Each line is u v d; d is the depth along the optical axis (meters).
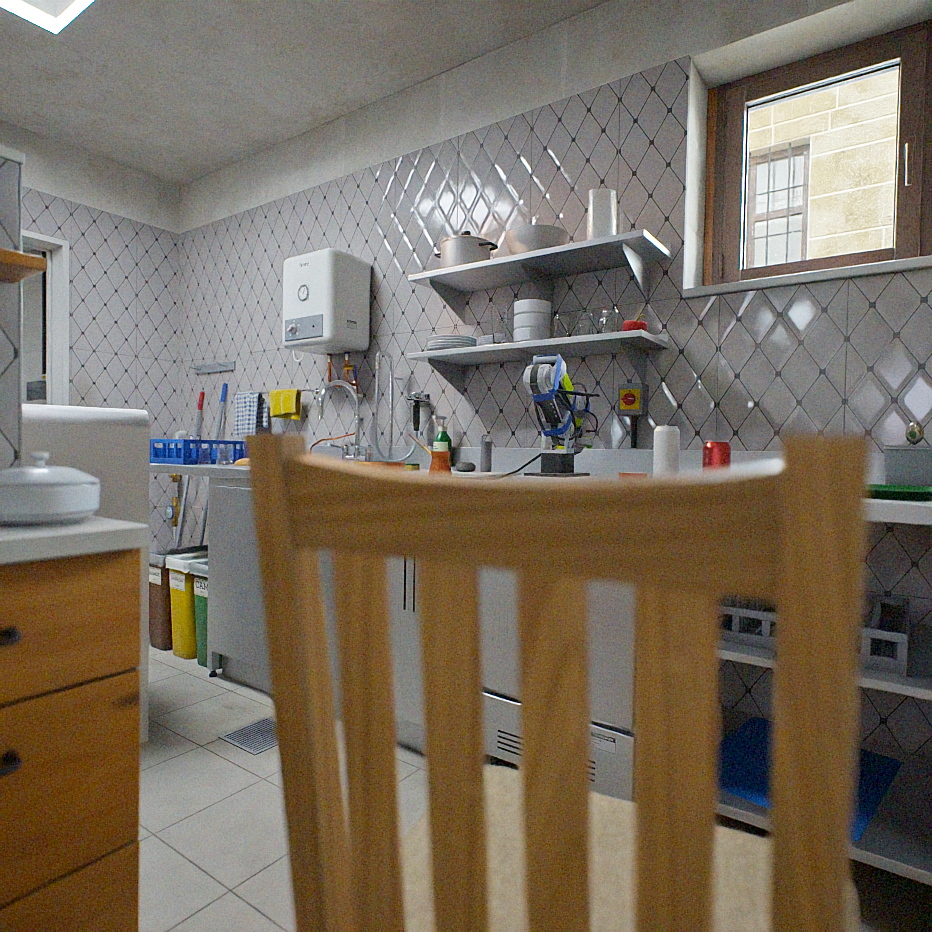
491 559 0.420
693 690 0.372
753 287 1.897
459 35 2.392
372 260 2.862
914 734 1.689
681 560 0.362
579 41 2.261
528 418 2.386
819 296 1.811
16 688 0.732
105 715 0.816
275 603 0.516
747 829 1.624
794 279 1.831
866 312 1.744
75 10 2.325
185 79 2.711
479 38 2.408
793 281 1.832
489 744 1.793
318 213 3.074
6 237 1.072
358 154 2.927
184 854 1.487
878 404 1.729
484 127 2.491
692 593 0.365
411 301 2.726
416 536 0.445
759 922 0.643
